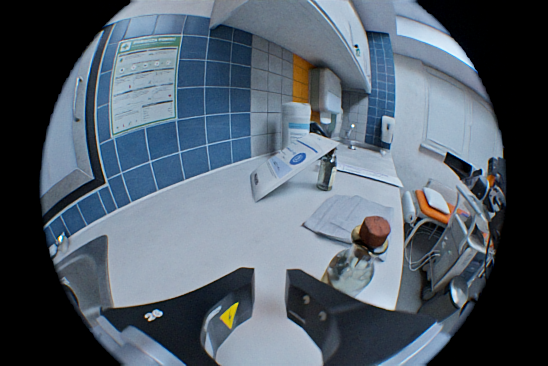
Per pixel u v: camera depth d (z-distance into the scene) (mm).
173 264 178
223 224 275
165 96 291
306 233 259
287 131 573
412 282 721
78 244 102
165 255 189
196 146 434
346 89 1240
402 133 1346
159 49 195
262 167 441
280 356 81
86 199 163
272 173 373
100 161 195
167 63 242
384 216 276
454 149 838
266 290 162
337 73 843
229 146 537
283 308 138
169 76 270
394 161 1551
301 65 678
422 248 1017
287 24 310
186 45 250
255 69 484
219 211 312
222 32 302
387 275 157
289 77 646
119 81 155
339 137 1502
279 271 189
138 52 149
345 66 663
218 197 363
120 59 116
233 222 282
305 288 58
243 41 380
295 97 738
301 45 489
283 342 97
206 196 365
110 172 227
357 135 1367
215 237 243
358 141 1385
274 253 219
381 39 668
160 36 167
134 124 250
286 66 599
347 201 340
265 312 133
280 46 514
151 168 335
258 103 568
